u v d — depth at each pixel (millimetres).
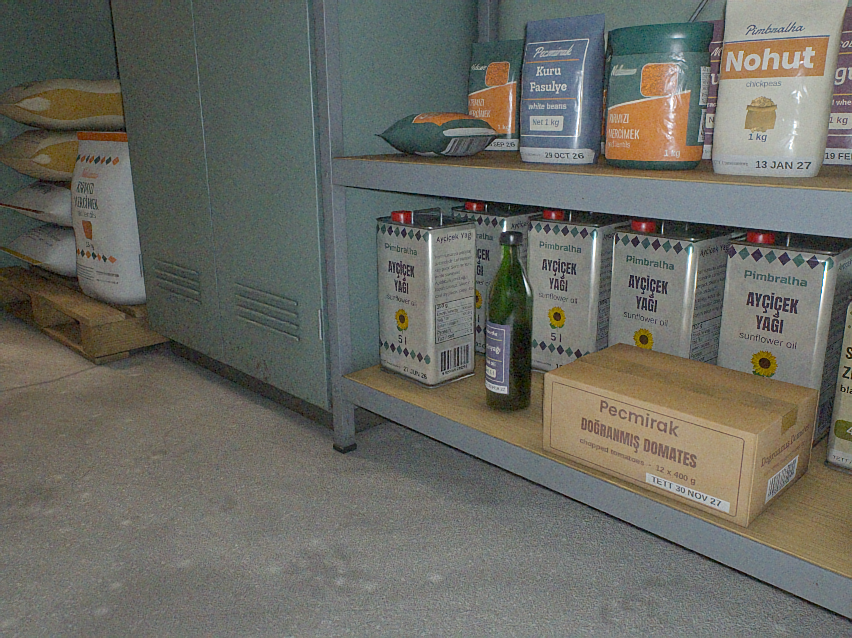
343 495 1268
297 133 1326
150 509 1231
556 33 1042
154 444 1471
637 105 938
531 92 1060
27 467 1382
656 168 947
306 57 1265
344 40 1299
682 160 931
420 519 1192
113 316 1940
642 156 948
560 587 1020
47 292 2189
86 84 2257
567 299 1308
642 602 988
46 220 2324
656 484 943
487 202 1426
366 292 1444
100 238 2004
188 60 1555
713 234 1146
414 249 1264
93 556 1103
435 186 1103
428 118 1206
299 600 998
